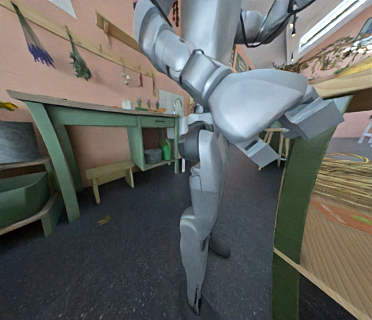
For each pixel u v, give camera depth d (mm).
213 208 280
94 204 965
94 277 541
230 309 454
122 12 1261
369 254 383
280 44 4098
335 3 3815
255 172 1547
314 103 113
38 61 925
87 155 1192
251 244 639
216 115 139
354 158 2263
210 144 243
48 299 518
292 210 305
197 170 282
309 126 120
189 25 269
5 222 654
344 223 463
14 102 917
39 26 958
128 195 1058
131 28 1323
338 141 4166
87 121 787
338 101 235
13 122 796
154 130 1706
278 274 367
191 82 153
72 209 808
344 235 422
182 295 442
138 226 738
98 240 678
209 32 253
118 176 1147
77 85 1079
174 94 1867
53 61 952
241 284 504
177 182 1279
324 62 4096
